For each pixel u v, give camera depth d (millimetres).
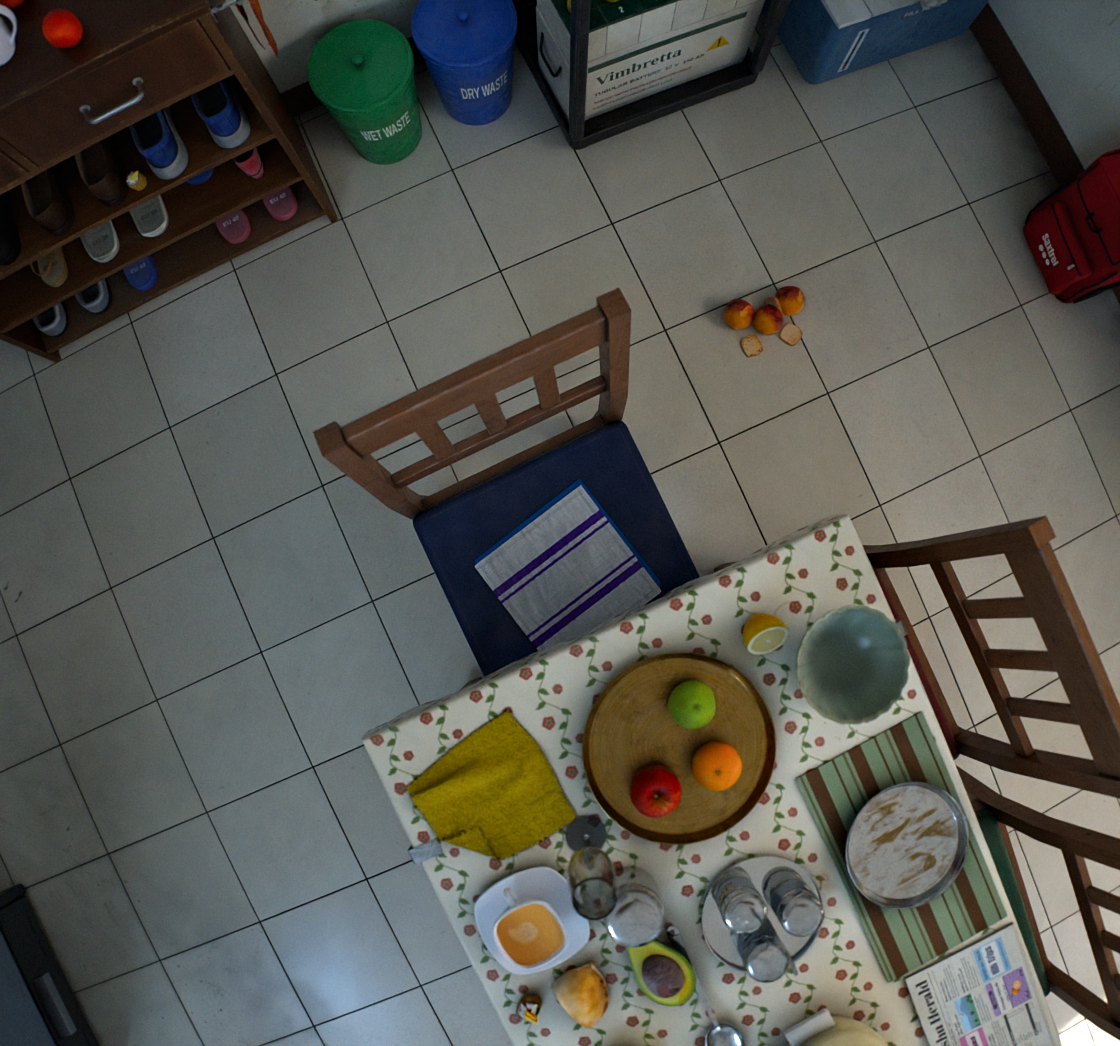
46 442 1894
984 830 1414
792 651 1122
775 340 1918
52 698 1859
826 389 1914
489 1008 1827
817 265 1931
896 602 1476
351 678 1868
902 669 1032
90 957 1824
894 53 1875
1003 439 1909
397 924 1837
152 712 1860
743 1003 1094
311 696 1865
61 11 1040
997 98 1960
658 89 1862
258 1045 1816
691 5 1565
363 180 1934
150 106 1254
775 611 1125
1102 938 1214
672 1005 1062
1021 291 1931
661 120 1947
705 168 1941
